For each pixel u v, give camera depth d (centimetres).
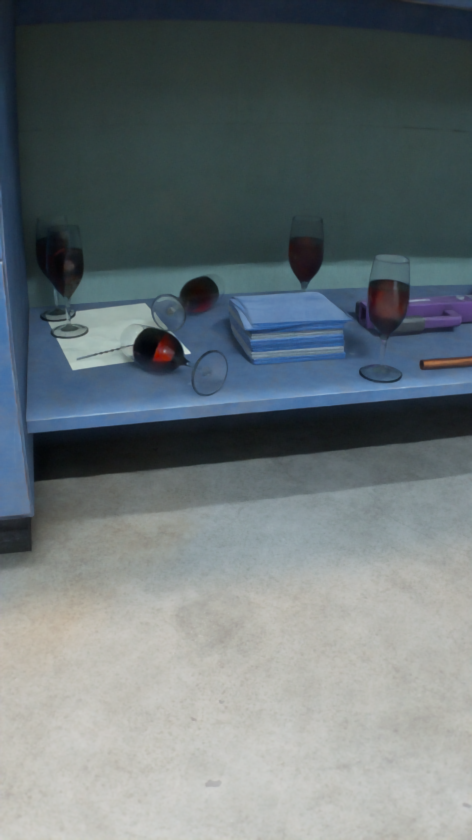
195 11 133.8
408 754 82.8
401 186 168.8
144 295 166.5
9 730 84.3
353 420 158.8
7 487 103.5
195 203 159.8
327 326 129.6
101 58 140.9
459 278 183.4
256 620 103.9
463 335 145.4
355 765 81.6
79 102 144.0
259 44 146.8
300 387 121.6
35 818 73.4
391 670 95.3
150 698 90.5
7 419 99.0
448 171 169.7
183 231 162.0
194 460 142.7
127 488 133.5
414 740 84.7
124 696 90.5
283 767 81.4
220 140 154.7
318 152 160.8
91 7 128.9
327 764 81.7
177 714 88.3
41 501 129.0
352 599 108.2
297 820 74.8
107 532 121.6
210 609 105.8
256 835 73.0
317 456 145.0
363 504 130.5
